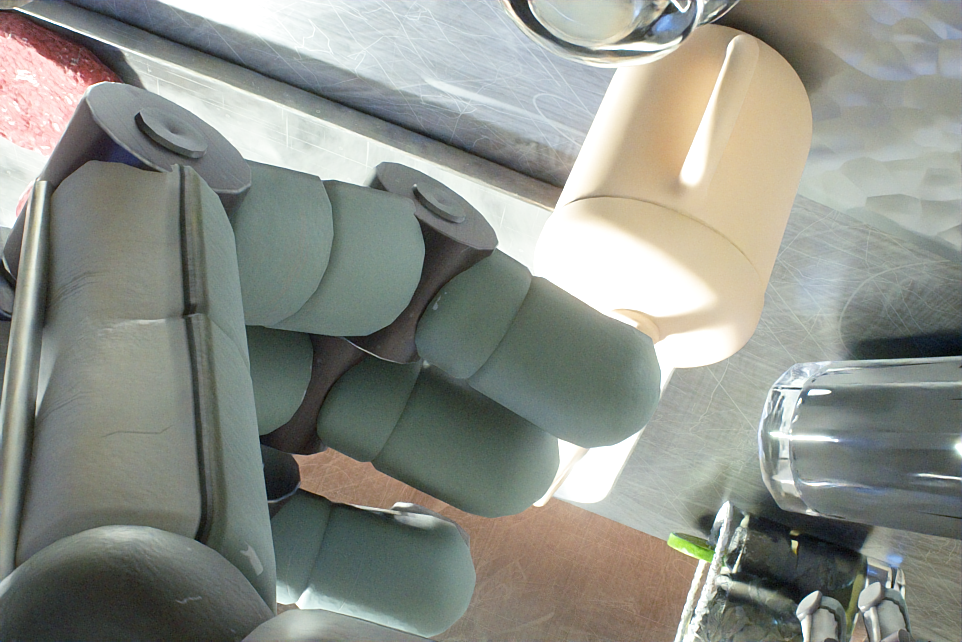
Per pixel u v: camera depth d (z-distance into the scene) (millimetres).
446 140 628
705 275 456
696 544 825
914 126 516
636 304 469
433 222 144
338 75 617
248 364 104
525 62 566
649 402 152
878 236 575
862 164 543
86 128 118
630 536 2153
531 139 606
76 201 113
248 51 625
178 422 88
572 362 149
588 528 2152
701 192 455
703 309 463
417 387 159
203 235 110
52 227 114
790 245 602
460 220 149
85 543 76
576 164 493
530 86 577
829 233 585
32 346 99
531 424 162
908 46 485
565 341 149
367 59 600
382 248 139
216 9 608
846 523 788
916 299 600
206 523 81
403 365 159
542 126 596
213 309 101
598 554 2137
